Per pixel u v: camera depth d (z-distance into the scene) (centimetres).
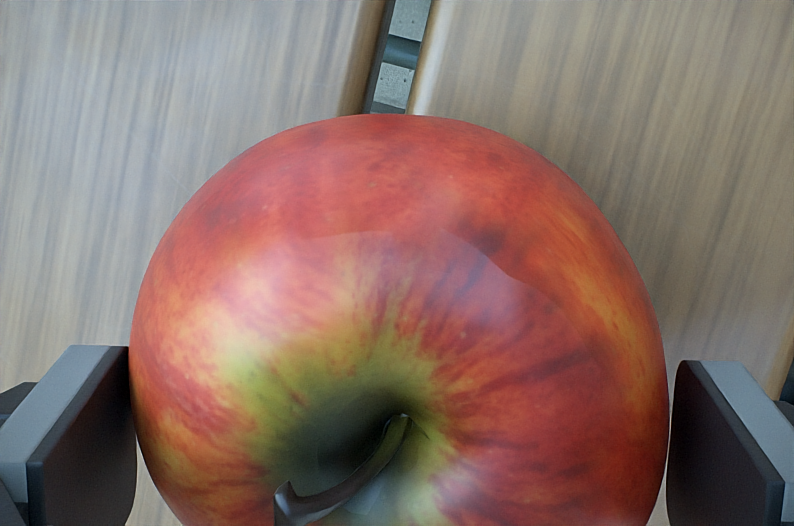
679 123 16.9
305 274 12.0
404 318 12.0
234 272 12.3
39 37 17.6
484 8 16.8
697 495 13.4
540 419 12.2
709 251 17.3
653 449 13.2
